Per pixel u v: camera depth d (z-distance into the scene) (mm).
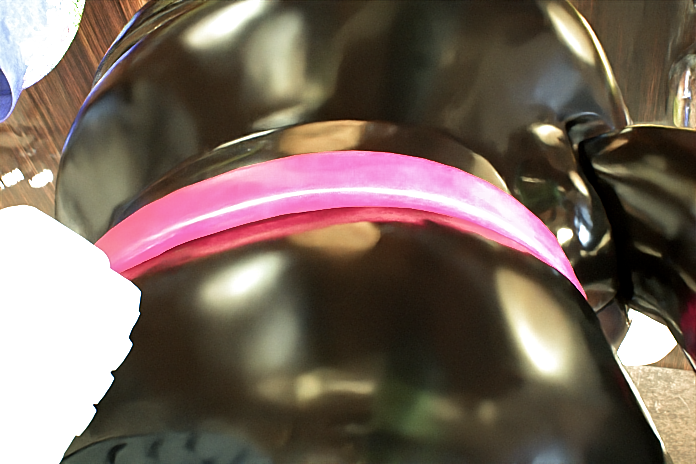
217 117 123
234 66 129
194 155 120
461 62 124
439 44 125
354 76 120
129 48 169
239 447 70
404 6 129
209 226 101
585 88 134
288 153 107
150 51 145
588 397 79
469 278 85
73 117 658
